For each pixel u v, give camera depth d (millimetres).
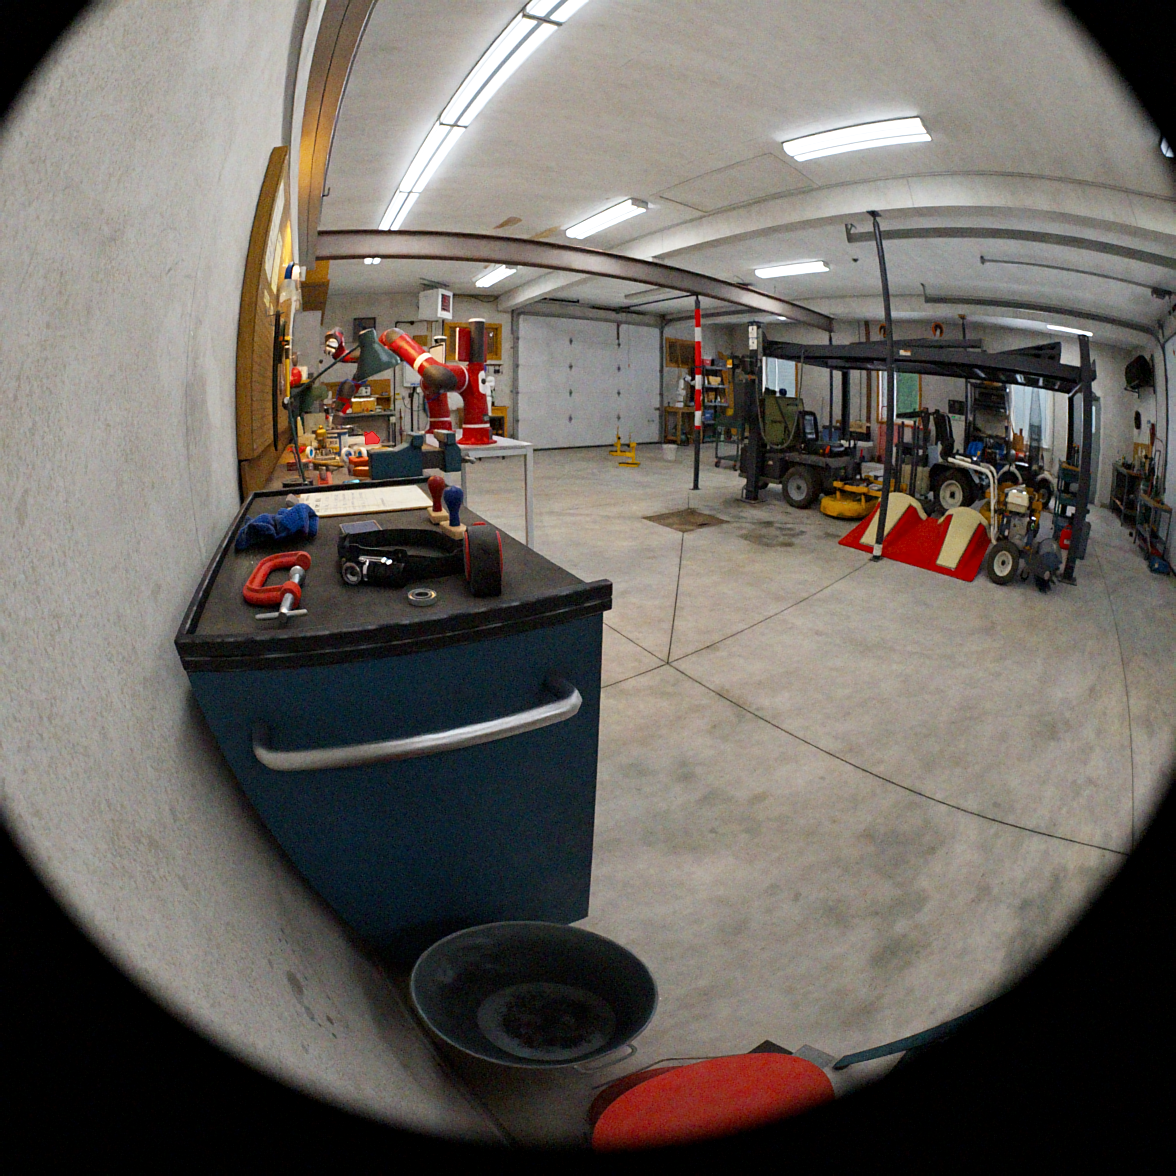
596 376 10417
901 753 1133
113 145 103
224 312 758
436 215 4357
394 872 415
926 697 1409
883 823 833
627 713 1700
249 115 491
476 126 2581
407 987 389
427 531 660
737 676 1907
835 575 2978
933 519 3340
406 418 8521
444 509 884
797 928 550
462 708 446
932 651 1752
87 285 154
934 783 896
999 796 624
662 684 1898
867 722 1387
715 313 9679
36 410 104
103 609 193
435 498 790
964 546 2705
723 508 5050
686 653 2153
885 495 3098
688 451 10025
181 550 462
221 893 148
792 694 1703
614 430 10844
